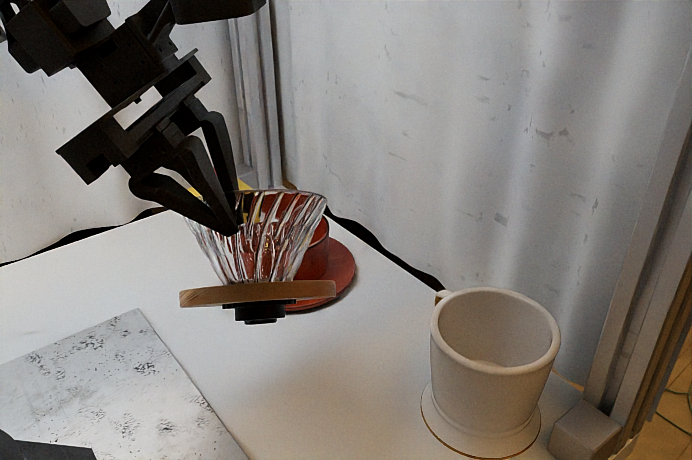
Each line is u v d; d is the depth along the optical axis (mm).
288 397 532
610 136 438
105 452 470
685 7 363
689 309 421
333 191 777
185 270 695
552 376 550
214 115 406
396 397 530
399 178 658
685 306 411
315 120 770
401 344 587
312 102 758
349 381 547
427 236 659
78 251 730
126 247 736
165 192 380
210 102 797
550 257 527
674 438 1020
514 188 538
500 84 506
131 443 477
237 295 396
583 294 498
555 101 461
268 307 437
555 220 507
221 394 535
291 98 790
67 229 759
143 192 378
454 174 589
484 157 548
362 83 668
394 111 625
